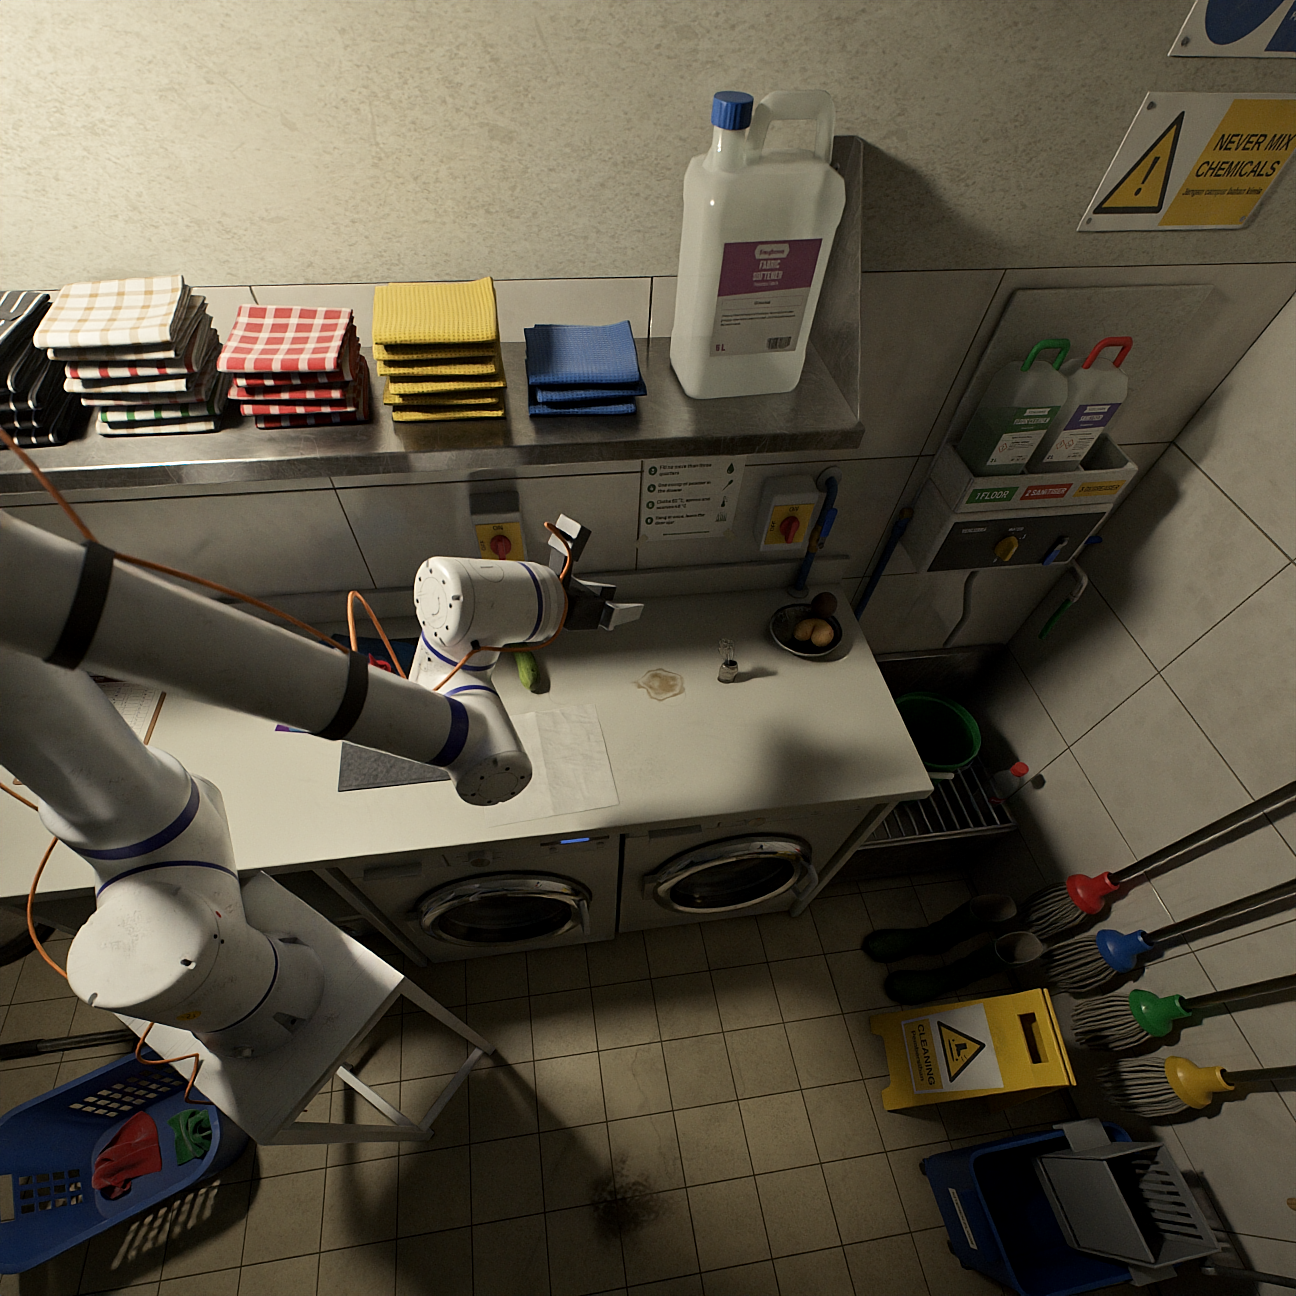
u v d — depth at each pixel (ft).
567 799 3.789
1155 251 3.189
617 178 2.645
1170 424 4.098
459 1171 5.379
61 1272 4.942
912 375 3.565
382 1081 5.707
